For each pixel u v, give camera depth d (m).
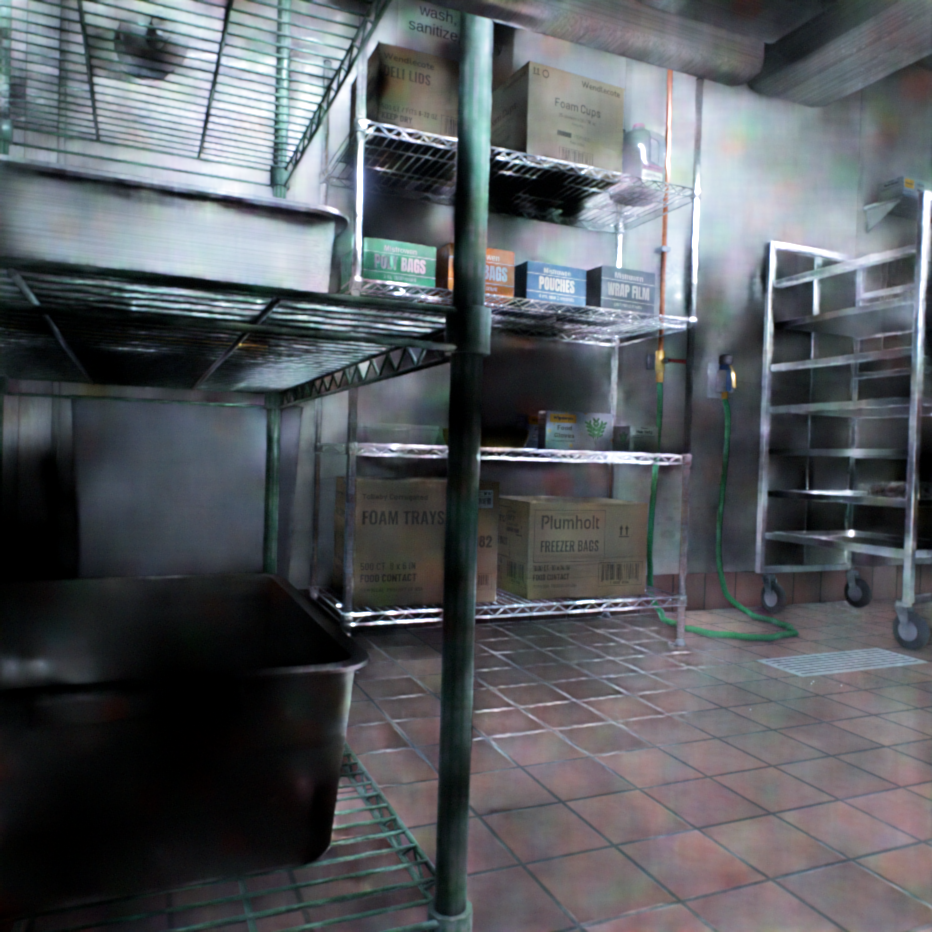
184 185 0.607
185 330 0.693
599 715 1.790
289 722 0.613
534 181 2.468
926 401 2.575
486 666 2.181
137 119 2.252
